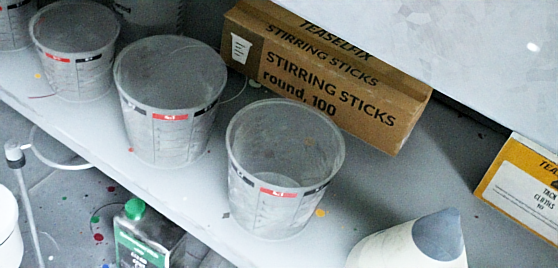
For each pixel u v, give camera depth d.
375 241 0.589
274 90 0.761
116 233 0.976
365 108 0.696
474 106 0.119
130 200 0.955
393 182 0.693
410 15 0.116
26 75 0.717
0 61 0.726
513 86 0.112
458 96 0.120
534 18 0.103
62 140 0.679
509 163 0.646
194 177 0.654
